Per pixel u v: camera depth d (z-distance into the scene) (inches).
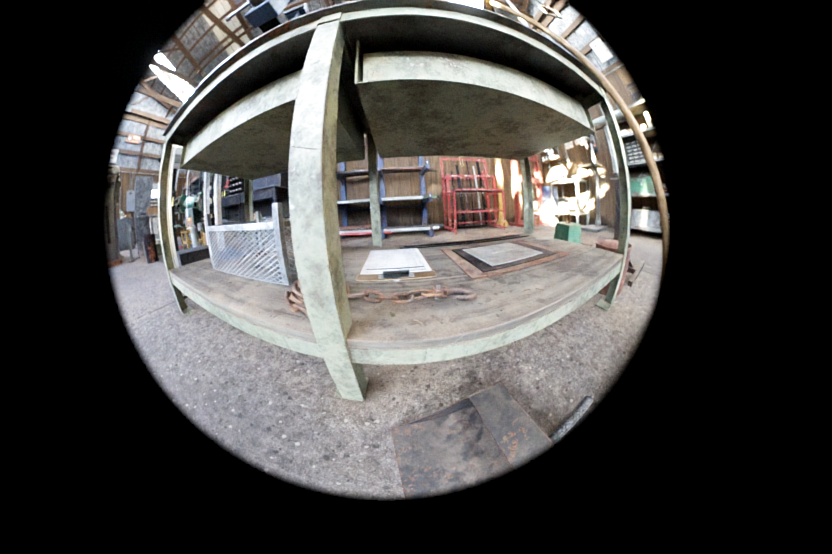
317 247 7.10
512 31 5.21
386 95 12.22
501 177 90.76
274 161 25.02
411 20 7.39
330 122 7.59
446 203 103.09
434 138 22.54
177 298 10.09
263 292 12.37
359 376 8.46
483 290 11.81
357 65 10.06
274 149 20.04
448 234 86.39
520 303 8.51
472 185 101.13
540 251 16.48
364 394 8.45
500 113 13.26
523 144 20.44
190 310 12.00
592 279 6.49
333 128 8.09
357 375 8.11
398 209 105.19
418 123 17.91
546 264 13.09
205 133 12.15
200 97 7.43
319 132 6.74
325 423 5.17
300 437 3.19
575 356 4.82
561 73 7.14
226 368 6.78
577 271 8.95
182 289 9.46
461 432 3.79
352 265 21.71
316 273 7.20
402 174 103.55
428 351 7.44
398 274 17.43
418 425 5.26
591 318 7.31
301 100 6.67
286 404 6.00
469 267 16.86
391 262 21.85
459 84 10.00
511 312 7.94
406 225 105.54
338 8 5.49
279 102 11.27
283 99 11.23
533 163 95.89
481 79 10.03
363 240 85.47
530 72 10.04
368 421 5.90
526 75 9.38
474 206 101.99
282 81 11.09
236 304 9.22
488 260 17.23
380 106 14.03
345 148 25.03
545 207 84.65
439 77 10.34
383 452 3.02
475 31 7.31
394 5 5.69
